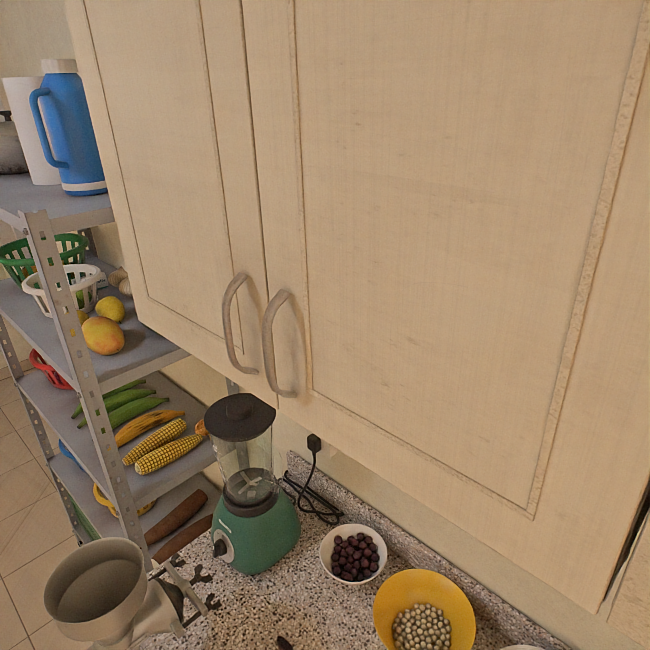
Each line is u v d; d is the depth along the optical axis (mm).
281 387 575
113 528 1599
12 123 1285
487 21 274
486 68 283
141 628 777
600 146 257
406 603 932
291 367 545
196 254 607
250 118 446
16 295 1477
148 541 1511
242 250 531
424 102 318
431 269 362
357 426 496
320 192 415
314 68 372
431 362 394
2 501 2359
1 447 2706
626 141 247
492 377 357
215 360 676
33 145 1110
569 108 260
